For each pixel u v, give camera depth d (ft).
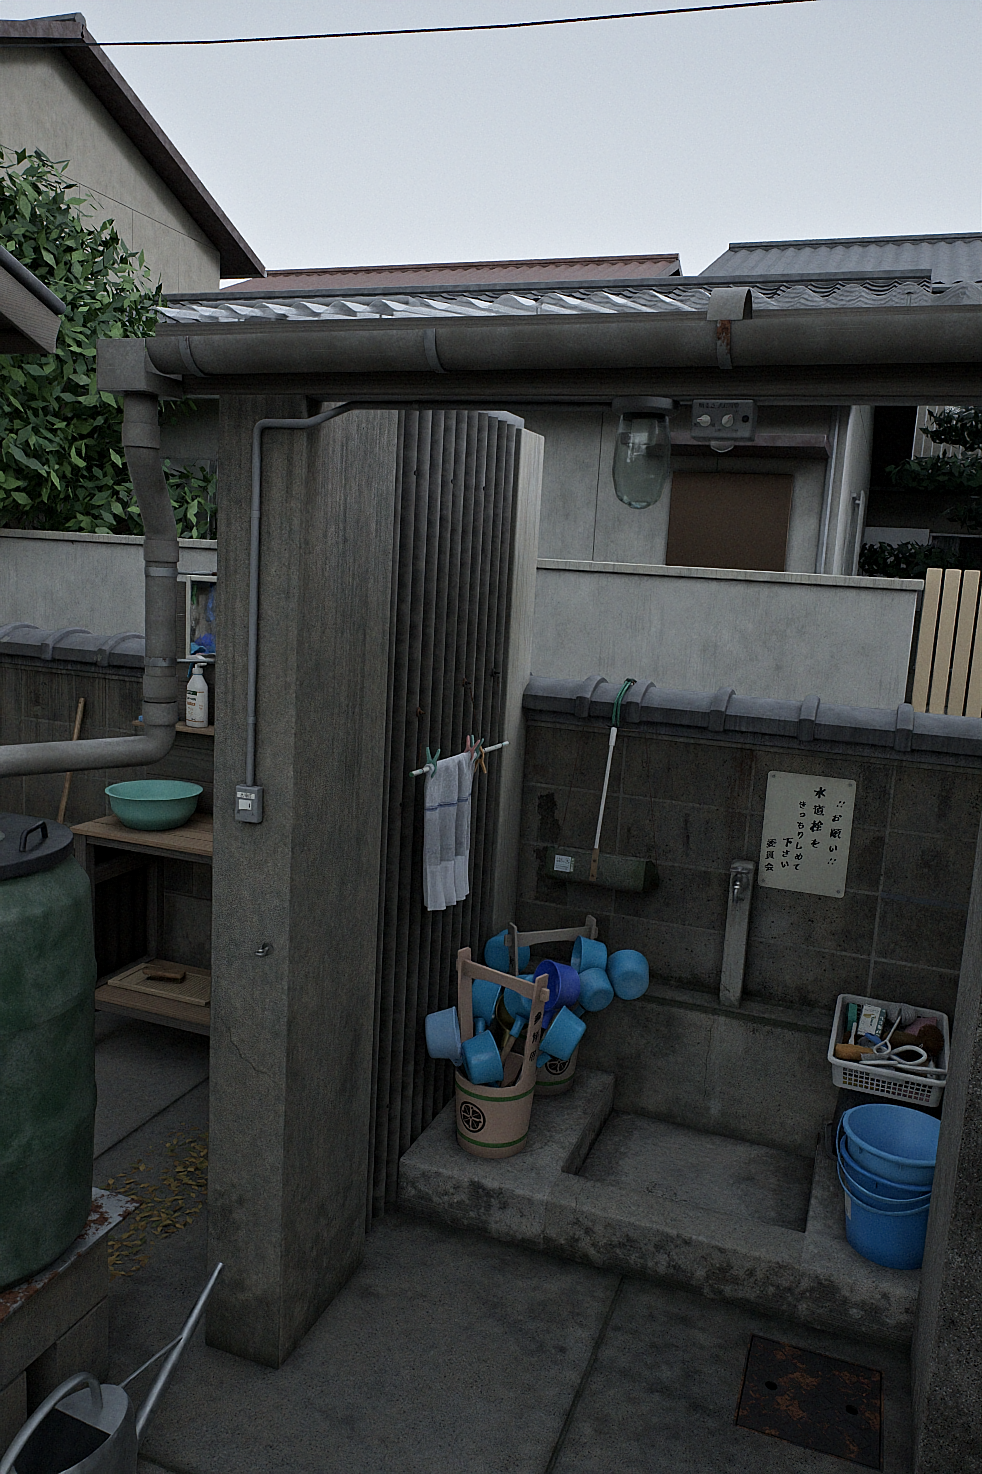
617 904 11.516
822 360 5.035
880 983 10.679
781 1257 8.458
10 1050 6.145
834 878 10.688
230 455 6.825
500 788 11.030
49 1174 6.478
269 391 6.306
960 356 4.825
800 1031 10.677
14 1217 6.327
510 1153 9.660
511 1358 7.897
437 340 5.548
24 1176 6.325
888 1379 7.902
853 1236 8.594
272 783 7.035
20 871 6.170
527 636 11.279
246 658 6.979
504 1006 10.425
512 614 10.759
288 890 7.101
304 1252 7.847
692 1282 8.705
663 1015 11.141
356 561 7.459
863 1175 8.346
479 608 10.057
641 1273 8.851
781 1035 10.744
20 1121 6.254
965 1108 6.504
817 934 10.829
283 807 7.030
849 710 10.463
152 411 6.359
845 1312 8.300
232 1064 7.443
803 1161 10.652
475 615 9.857
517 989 9.553
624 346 5.250
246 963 7.292
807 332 4.937
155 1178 9.872
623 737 11.256
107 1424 6.276
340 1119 8.179
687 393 5.493
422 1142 9.818
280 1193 7.446
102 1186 9.665
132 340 6.153
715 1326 8.354
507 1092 9.475
